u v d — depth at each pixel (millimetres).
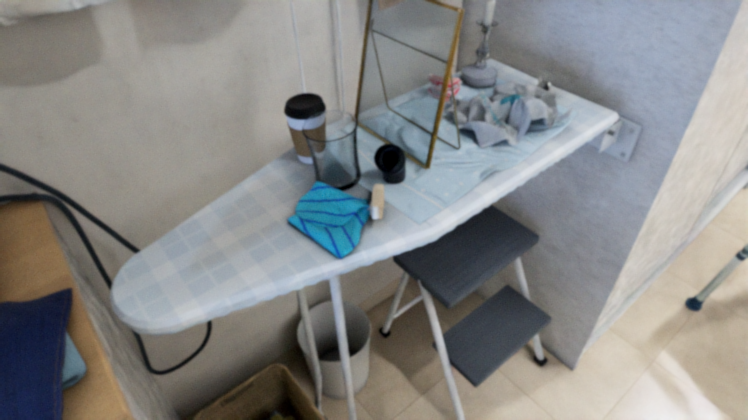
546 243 1328
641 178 1013
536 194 1277
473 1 1157
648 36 872
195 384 1286
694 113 869
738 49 919
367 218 692
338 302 778
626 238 1110
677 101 883
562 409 1391
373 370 1504
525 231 1270
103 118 786
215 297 599
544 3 1011
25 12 573
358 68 1087
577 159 1123
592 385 1444
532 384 1453
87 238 831
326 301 1483
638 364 1490
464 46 1246
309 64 996
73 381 501
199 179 968
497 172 777
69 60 709
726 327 1579
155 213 942
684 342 1543
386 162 763
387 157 757
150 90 813
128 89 788
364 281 1563
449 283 1145
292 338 1468
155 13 754
